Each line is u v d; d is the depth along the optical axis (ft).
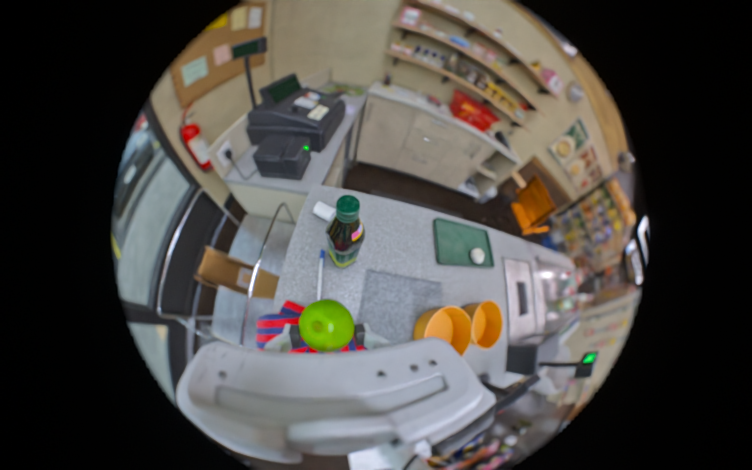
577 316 1.871
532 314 1.606
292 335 0.359
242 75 1.991
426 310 1.309
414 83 3.688
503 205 6.972
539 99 2.582
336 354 0.296
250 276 1.940
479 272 1.652
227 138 1.303
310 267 1.242
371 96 3.296
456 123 3.588
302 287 1.156
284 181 1.744
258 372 0.180
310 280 1.198
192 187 2.115
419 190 5.984
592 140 2.210
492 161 5.660
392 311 1.241
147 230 1.921
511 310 1.544
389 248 1.501
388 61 3.098
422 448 0.886
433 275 1.492
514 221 7.258
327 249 1.347
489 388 0.898
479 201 6.877
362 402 0.184
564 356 1.972
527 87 2.466
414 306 1.302
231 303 1.661
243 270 1.938
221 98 1.832
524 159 5.136
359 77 3.639
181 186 3.283
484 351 1.236
